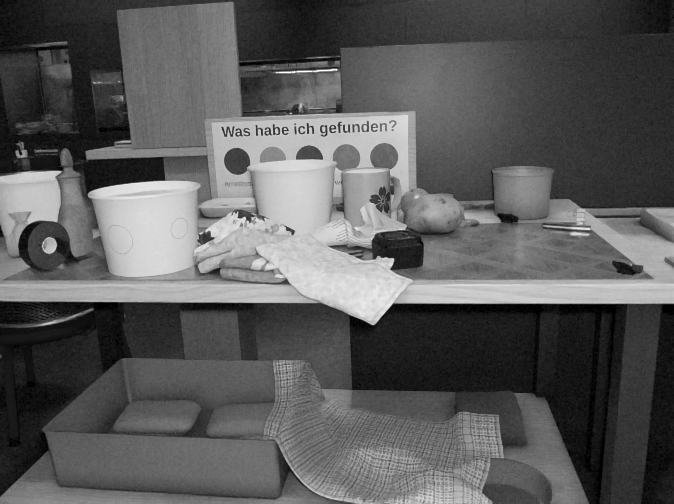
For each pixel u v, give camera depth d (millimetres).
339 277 883
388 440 1402
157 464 1223
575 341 1621
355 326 1691
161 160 4302
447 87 1515
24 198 1179
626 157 1500
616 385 922
